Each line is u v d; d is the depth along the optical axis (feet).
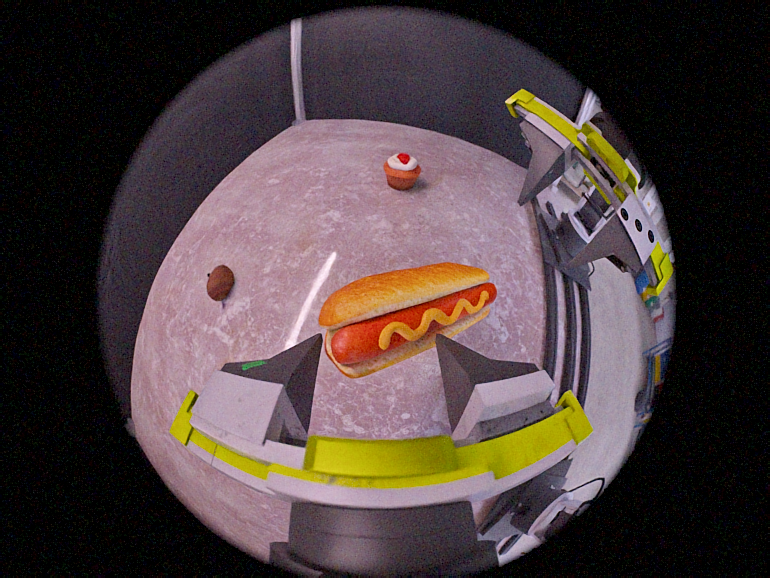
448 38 0.543
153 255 0.881
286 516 0.476
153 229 0.779
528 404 0.210
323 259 1.083
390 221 1.211
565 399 0.210
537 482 0.480
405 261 1.101
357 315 0.329
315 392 0.818
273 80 1.048
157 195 0.662
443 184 1.413
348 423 0.773
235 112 0.990
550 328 0.935
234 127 1.144
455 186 1.417
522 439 0.172
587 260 0.266
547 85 0.545
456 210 1.296
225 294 0.931
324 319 0.341
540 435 0.167
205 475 0.453
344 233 1.158
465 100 1.375
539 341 0.953
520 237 1.256
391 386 0.851
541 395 0.205
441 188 1.387
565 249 1.095
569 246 1.051
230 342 0.866
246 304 0.956
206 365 0.792
